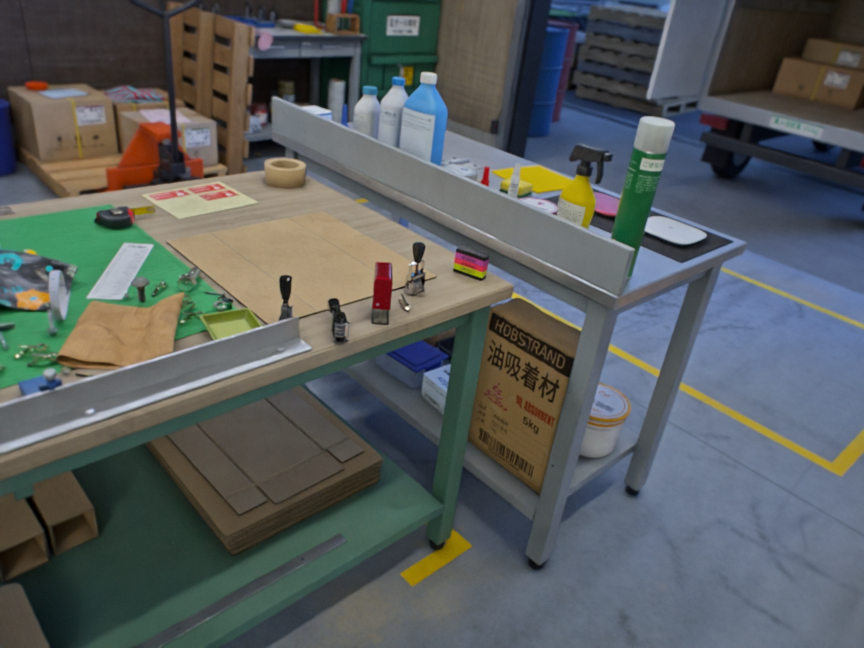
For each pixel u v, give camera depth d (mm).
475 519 1949
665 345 2972
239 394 1071
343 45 4621
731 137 5162
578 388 1527
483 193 1544
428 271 1462
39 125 3701
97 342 1068
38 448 880
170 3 4230
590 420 1891
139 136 3555
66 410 937
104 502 1618
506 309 1757
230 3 4572
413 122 1726
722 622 1732
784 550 1976
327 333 1203
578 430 1578
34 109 3652
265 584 1465
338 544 1582
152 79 4443
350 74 4807
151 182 3583
